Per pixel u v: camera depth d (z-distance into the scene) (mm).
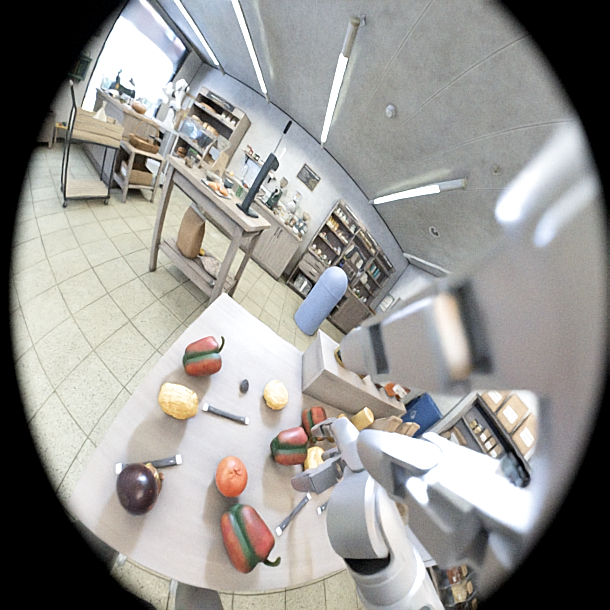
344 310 3334
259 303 1910
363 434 69
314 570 87
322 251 3184
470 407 1027
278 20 456
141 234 899
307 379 456
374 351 61
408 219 2098
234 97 1800
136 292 652
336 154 2305
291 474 233
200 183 672
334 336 3067
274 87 1506
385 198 1973
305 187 2701
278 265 2666
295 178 2621
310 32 526
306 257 2837
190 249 983
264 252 2553
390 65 507
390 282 3592
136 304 618
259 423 280
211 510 103
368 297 3663
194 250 1028
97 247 421
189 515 77
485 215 743
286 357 515
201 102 1591
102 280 419
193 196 726
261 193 995
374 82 721
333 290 2037
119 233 658
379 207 2695
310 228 3019
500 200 521
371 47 459
